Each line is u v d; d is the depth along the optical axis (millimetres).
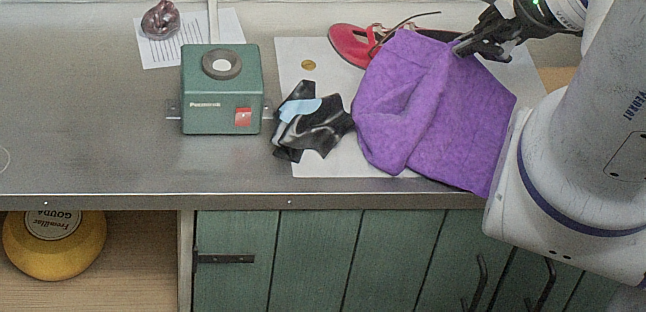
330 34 1526
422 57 1404
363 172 1330
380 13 1599
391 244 1392
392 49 1412
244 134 1385
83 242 1600
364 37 1540
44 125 1395
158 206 1316
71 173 1325
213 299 1480
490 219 1029
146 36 1549
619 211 899
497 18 1302
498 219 1021
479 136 1371
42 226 1623
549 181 926
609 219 902
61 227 1622
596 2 1066
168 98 1440
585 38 1043
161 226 1724
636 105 736
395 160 1306
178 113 1411
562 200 918
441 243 1392
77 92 1448
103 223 1655
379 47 1462
